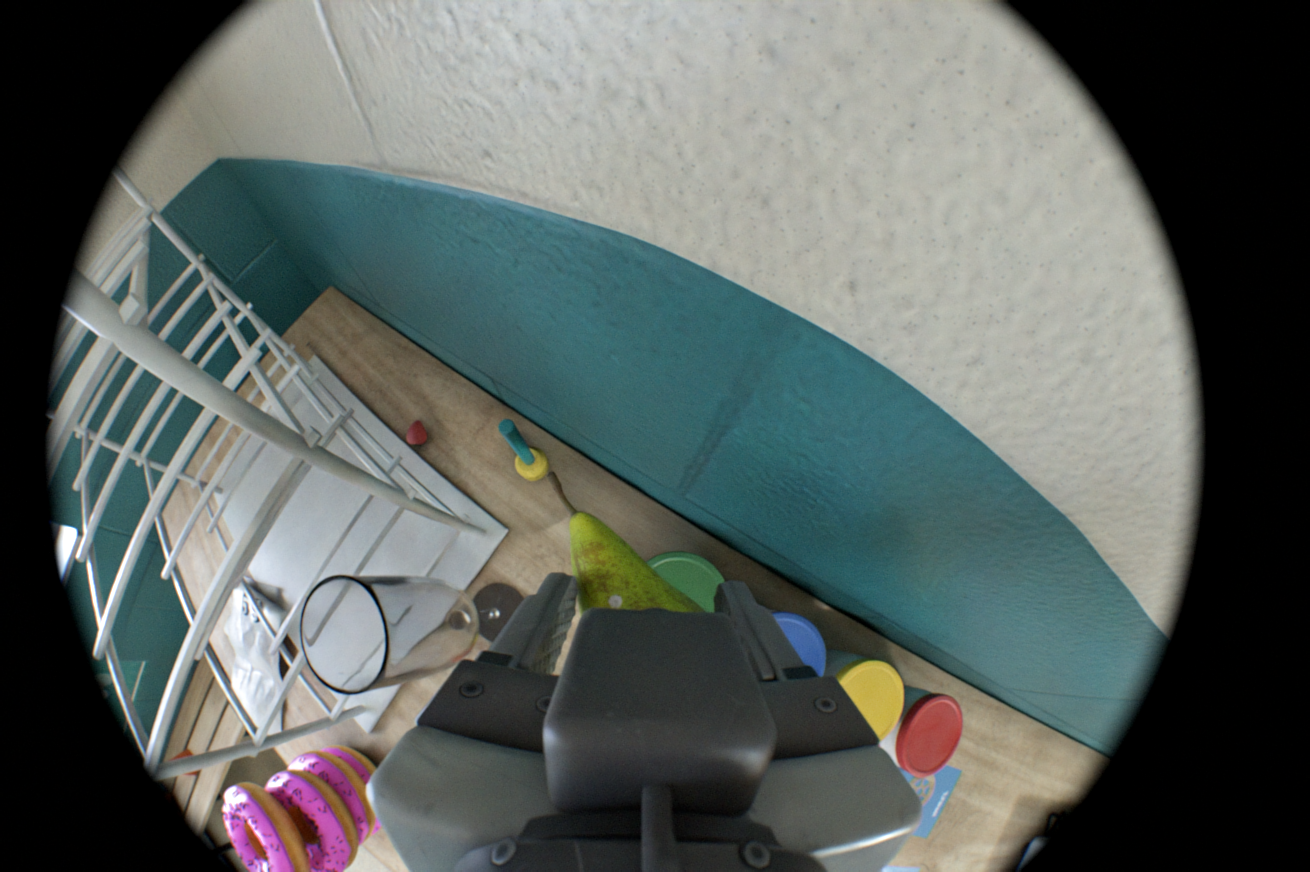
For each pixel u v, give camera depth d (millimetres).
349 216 216
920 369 82
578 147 87
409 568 316
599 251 123
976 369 69
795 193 68
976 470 91
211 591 90
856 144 50
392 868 182
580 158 91
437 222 162
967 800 196
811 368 110
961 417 82
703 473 237
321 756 190
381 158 133
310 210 255
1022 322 51
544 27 56
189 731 451
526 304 186
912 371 84
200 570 294
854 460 132
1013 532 94
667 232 100
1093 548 66
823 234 72
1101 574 67
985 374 67
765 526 248
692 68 54
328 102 107
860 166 53
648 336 150
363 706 254
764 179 69
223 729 492
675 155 76
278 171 214
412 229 182
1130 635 62
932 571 154
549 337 204
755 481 201
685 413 186
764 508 224
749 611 99
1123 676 75
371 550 188
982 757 217
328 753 199
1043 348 50
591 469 367
